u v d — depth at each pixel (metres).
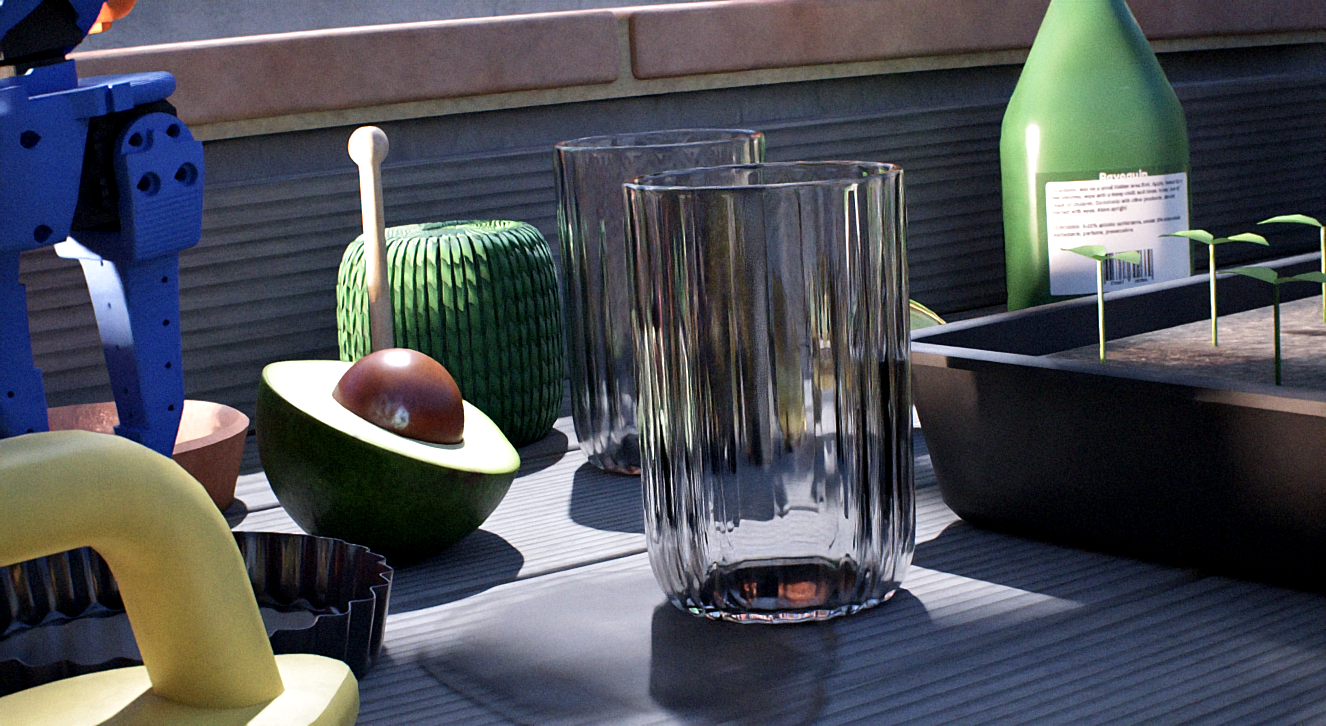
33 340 0.750
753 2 0.927
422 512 0.580
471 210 0.845
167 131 0.501
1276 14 1.112
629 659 0.499
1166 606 0.513
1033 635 0.499
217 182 0.796
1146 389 0.524
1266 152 1.098
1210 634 0.488
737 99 0.949
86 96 0.474
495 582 0.582
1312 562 0.505
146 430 0.513
